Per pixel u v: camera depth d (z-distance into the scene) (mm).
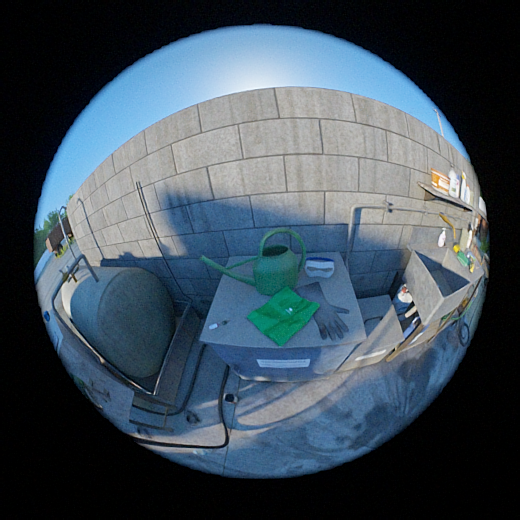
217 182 873
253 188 878
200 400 933
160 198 946
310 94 535
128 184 887
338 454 293
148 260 1286
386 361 950
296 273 801
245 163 802
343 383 936
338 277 840
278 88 536
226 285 906
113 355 560
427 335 798
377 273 1109
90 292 655
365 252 1021
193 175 853
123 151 733
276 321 673
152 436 401
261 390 1023
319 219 935
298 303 747
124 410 318
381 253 1006
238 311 757
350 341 543
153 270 1349
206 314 1620
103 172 809
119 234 1159
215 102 598
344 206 870
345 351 637
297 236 731
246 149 756
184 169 833
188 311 1418
